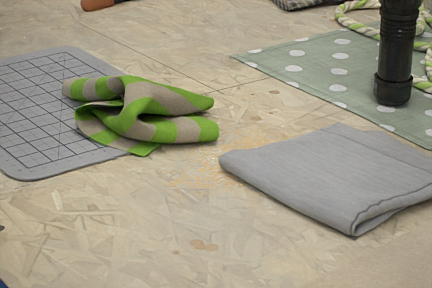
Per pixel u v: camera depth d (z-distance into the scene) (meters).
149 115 1.027
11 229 0.841
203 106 1.038
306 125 1.040
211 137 0.987
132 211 0.872
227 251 0.816
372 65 1.195
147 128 0.963
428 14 1.341
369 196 0.861
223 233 0.841
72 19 1.339
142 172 0.939
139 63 1.193
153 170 0.943
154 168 0.947
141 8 1.384
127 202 0.887
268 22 1.338
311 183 0.890
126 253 0.810
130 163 0.956
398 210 0.870
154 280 0.775
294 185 0.884
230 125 1.037
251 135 1.016
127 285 0.768
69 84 1.070
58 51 1.218
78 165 0.943
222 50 1.237
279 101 1.096
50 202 0.884
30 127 1.018
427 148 0.991
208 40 1.270
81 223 0.852
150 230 0.844
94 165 0.951
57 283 0.769
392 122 1.046
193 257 0.807
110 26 1.314
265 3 1.413
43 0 1.414
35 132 1.007
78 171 0.939
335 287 0.748
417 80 1.126
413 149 0.965
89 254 0.808
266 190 0.893
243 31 1.303
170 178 0.929
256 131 1.024
